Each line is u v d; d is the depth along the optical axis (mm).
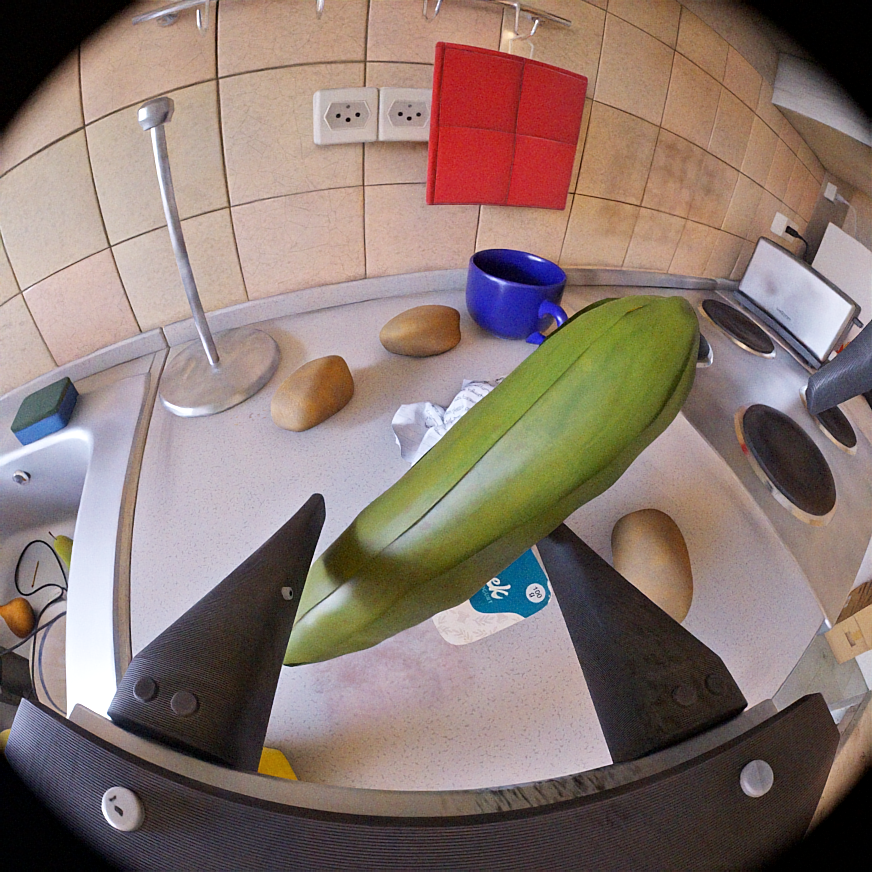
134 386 333
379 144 318
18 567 288
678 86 308
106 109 149
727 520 270
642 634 56
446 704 178
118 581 195
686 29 218
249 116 240
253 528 242
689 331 63
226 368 337
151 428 294
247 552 230
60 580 303
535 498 71
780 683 165
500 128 297
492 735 166
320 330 409
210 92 199
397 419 301
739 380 430
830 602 204
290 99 243
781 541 256
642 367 62
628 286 591
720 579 232
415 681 187
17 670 173
